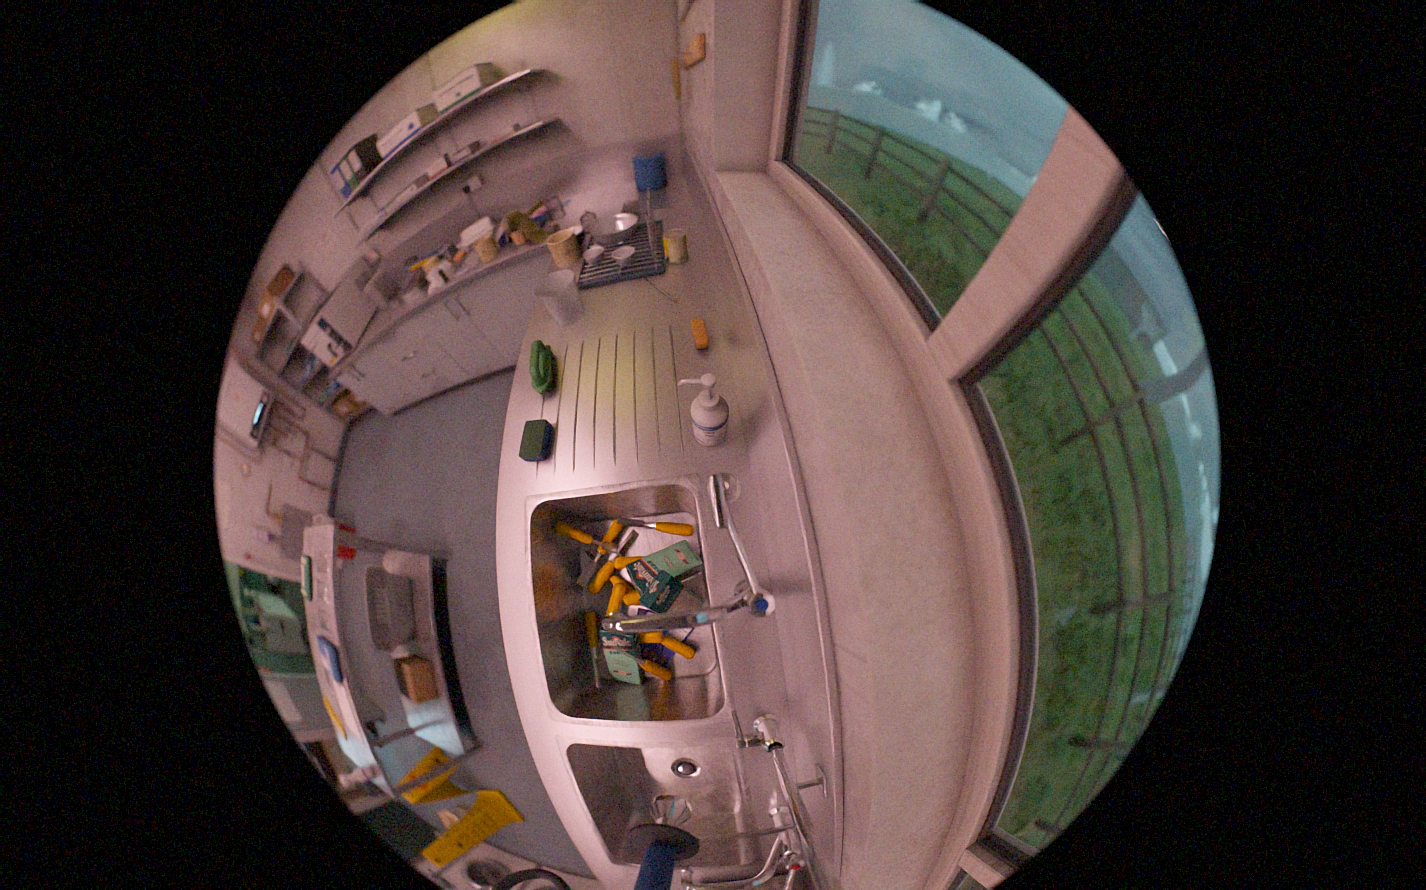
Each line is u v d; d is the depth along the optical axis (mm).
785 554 405
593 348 731
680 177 1186
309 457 1040
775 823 314
